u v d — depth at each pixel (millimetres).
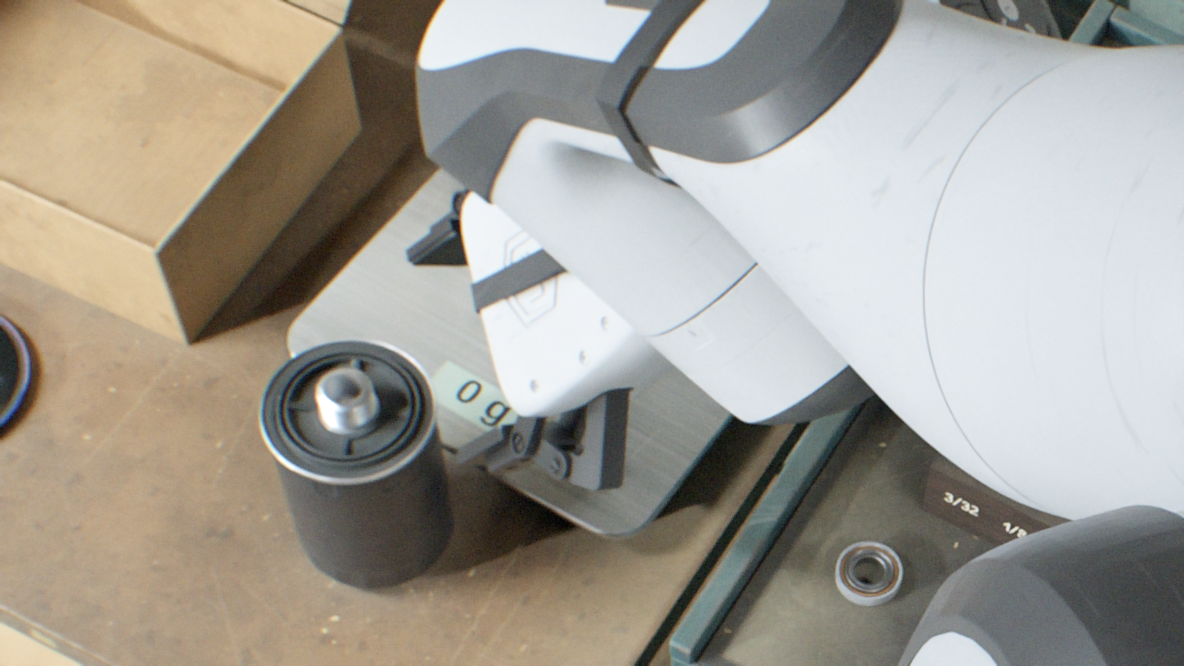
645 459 1127
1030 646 335
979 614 347
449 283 1157
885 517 1032
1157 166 409
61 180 1174
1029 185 439
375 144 1225
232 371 1141
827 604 1005
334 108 1184
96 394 1121
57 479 1095
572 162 645
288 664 1069
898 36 512
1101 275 413
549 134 624
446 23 655
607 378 866
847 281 500
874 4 516
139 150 1192
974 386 460
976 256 450
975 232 452
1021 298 434
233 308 1159
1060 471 452
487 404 1126
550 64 598
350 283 1147
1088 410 426
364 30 1262
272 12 1164
